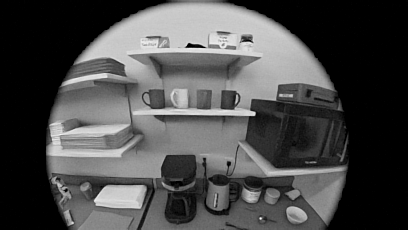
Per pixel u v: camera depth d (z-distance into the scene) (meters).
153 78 0.755
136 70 0.732
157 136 0.897
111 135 0.615
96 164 0.972
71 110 0.801
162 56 0.558
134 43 0.672
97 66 0.480
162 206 0.873
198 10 0.611
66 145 0.610
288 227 0.707
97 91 0.766
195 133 0.895
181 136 0.901
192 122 0.865
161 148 0.933
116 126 0.729
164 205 0.882
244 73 0.755
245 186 0.898
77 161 0.958
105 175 1.013
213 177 0.822
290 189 1.033
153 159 0.966
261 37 0.671
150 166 0.988
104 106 0.806
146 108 0.697
